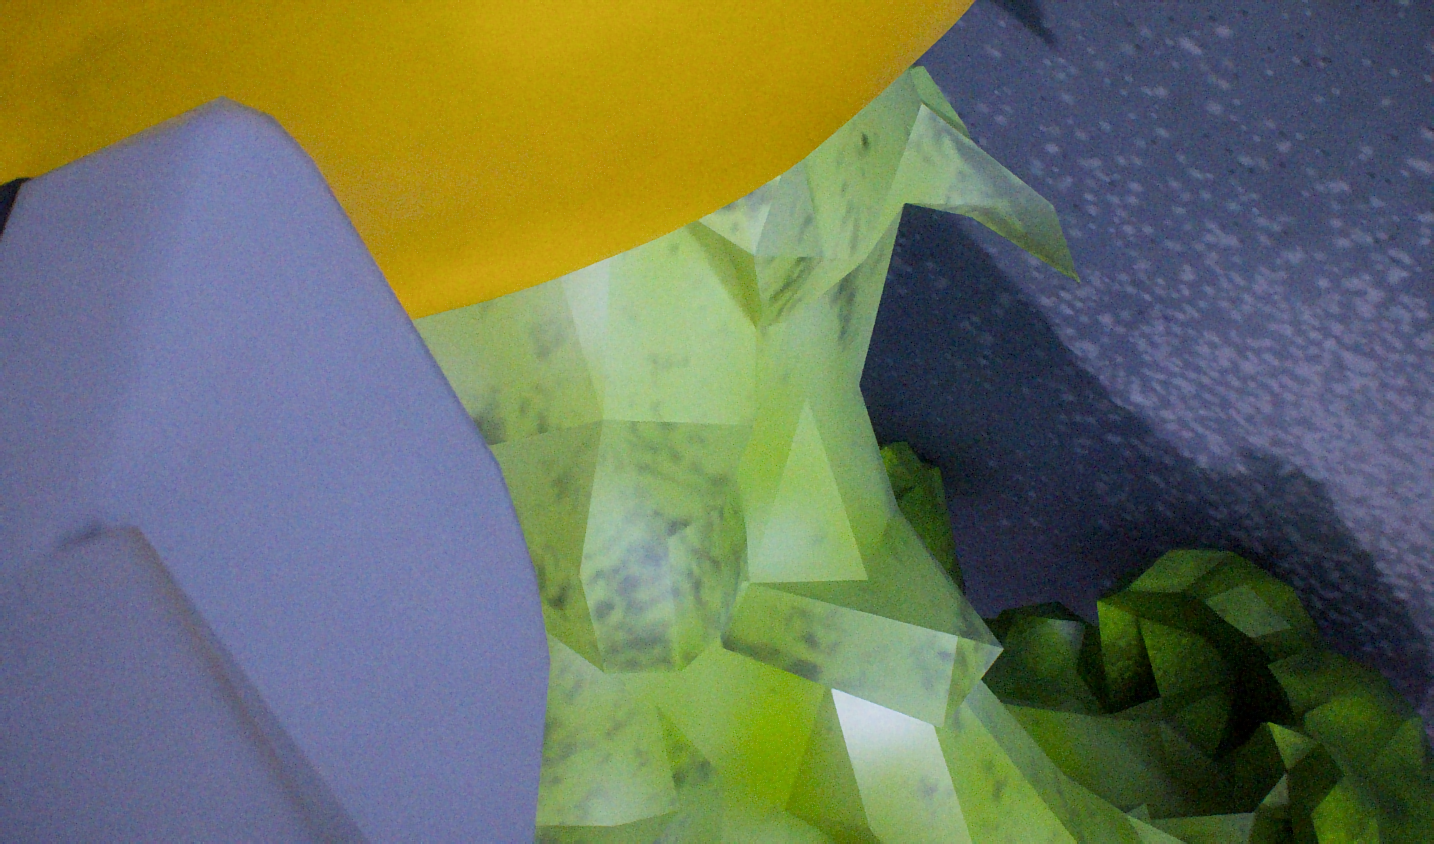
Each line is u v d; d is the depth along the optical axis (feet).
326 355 0.209
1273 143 0.772
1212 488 0.943
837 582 0.732
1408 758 0.874
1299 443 0.888
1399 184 0.753
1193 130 0.790
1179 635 0.952
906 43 0.458
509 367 0.674
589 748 0.738
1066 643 0.980
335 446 0.206
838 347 0.724
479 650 0.220
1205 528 0.968
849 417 0.738
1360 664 0.906
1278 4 0.724
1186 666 0.948
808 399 0.716
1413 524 0.886
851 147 0.679
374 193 0.410
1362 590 0.938
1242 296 0.842
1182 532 0.980
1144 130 0.804
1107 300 0.888
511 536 0.235
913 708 0.724
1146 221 0.840
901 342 0.990
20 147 0.376
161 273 0.188
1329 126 0.752
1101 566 1.036
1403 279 0.786
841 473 0.728
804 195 0.662
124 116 0.379
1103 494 0.992
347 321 0.215
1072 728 0.887
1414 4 0.692
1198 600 0.930
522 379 0.674
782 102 0.440
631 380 0.670
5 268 0.197
